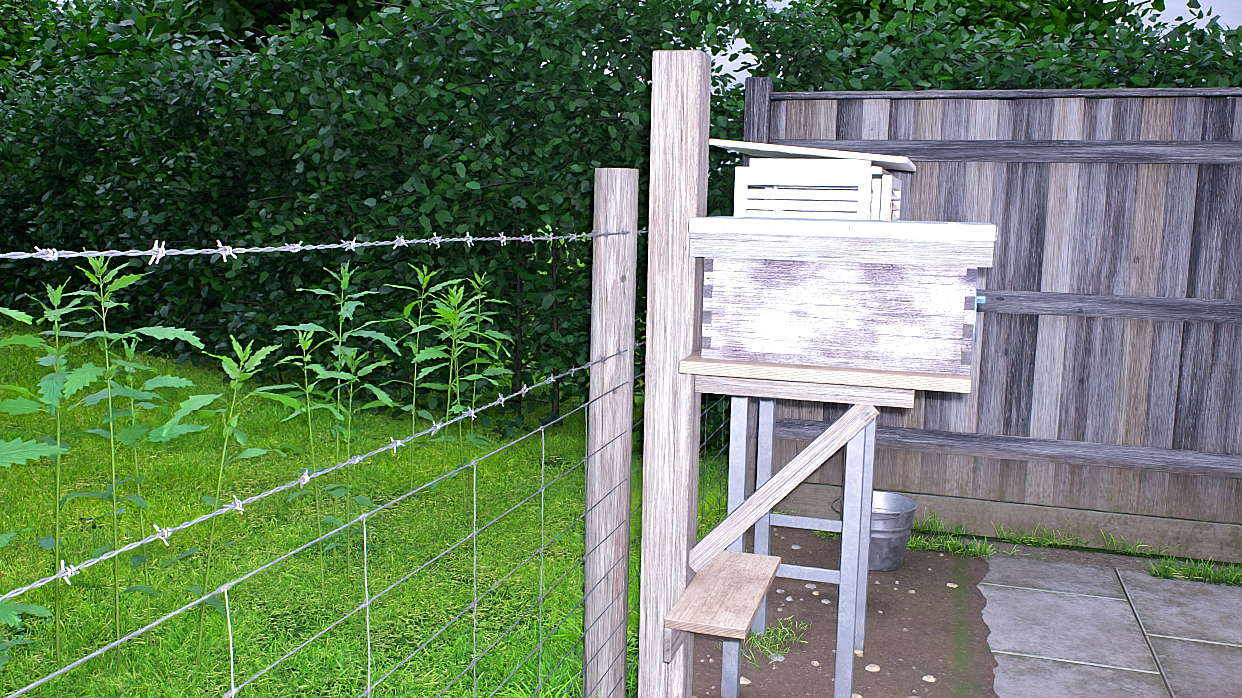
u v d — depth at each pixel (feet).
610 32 17.973
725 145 8.480
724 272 6.649
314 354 21.960
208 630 10.244
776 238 6.444
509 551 12.906
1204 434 13.095
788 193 8.573
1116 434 13.395
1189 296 12.941
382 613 10.894
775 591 11.880
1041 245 13.335
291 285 23.377
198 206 25.086
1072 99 13.020
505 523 13.906
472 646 10.147
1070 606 11.617
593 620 8.725
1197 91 12.507
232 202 26.015
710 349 6.742
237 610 10.826
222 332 25.652
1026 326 13.525
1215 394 12.992
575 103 17.430
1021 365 13.608
